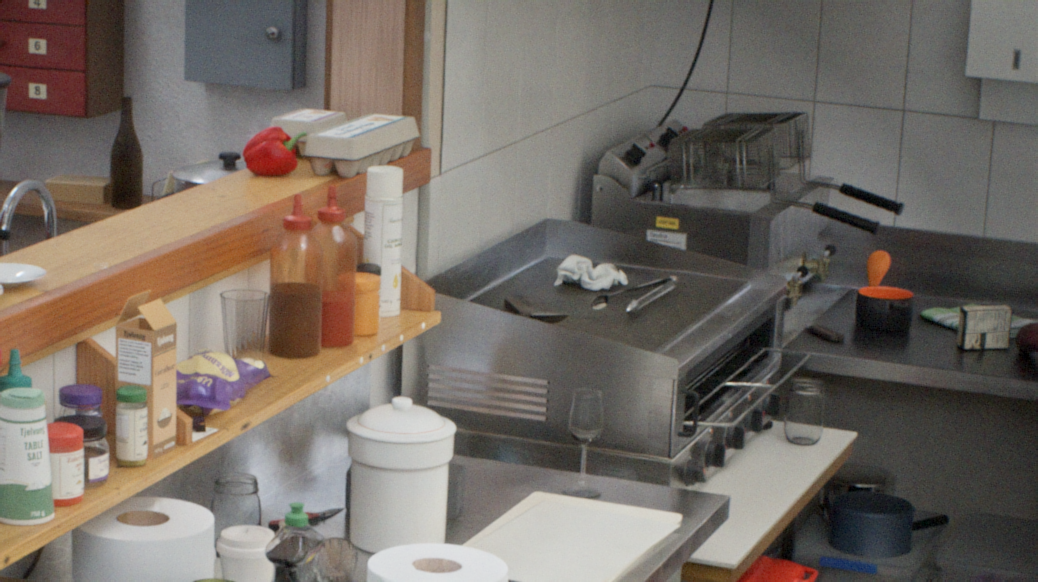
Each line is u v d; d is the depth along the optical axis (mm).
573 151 5787
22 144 7003
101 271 3835
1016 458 6175
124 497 3592
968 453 6218
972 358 5546
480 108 5202
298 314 4244
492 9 5181
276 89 6663
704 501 4518
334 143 4568
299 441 4507
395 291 4557
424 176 4902
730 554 4648
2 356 3558
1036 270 5985
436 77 4975
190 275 4053
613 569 4135
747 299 5314
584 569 4131
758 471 5142
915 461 6277
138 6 6749
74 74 6653
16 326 3581
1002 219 6018
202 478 4170
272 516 4372
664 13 6197
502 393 4849
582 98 5790
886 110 6053
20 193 5083
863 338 5684
